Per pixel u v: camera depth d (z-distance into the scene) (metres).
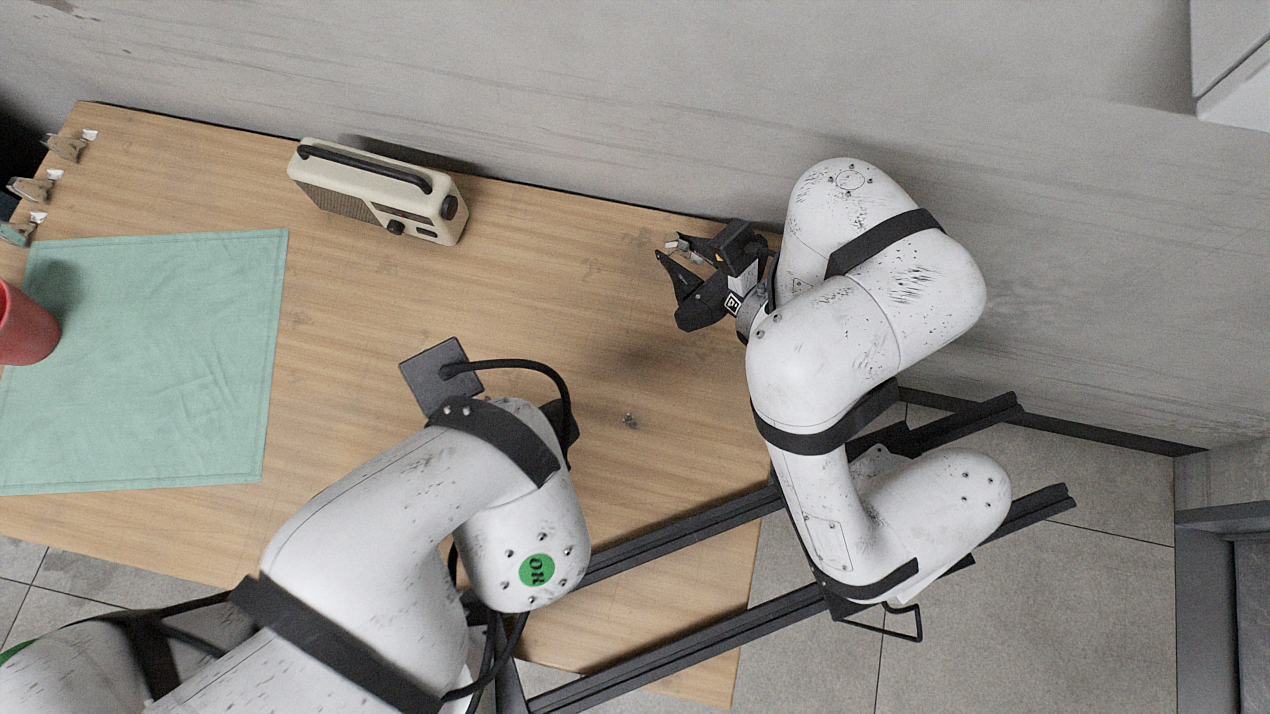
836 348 0.444
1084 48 0.597
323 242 0.977
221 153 1.022
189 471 0.878
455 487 0.356
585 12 0.683
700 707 1.440
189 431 0.894
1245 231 0.780
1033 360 1.246
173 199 0.999
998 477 0.560
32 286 0.957
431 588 0.347
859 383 0.455
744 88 0.736
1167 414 1.352
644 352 0.924
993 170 0.775
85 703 0.350
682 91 0.762
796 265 0.560
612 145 0.891
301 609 0.315
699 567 0.840
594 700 0.768
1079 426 1.530
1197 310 0.963
